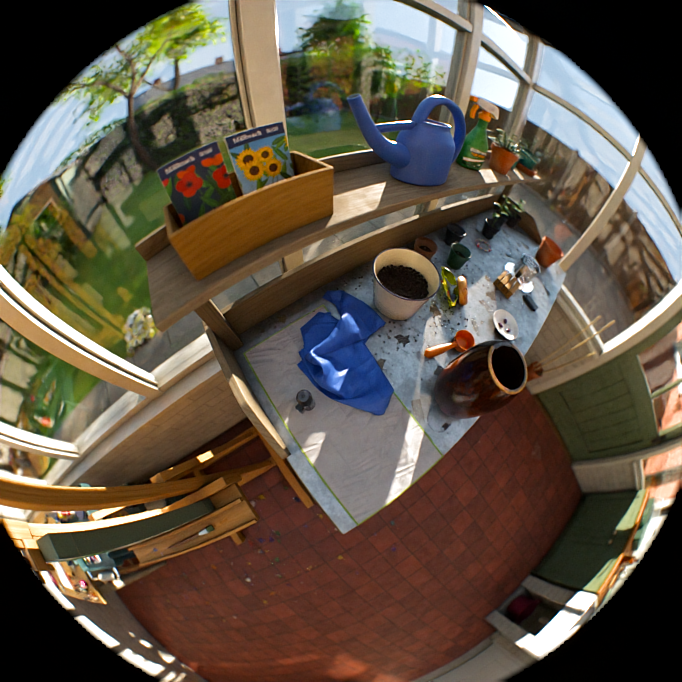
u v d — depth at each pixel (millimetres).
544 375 1191
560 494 986
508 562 823
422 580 877
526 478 1109
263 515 1099
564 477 1044
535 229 776
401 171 322
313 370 523
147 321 1570
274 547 1010
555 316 945
